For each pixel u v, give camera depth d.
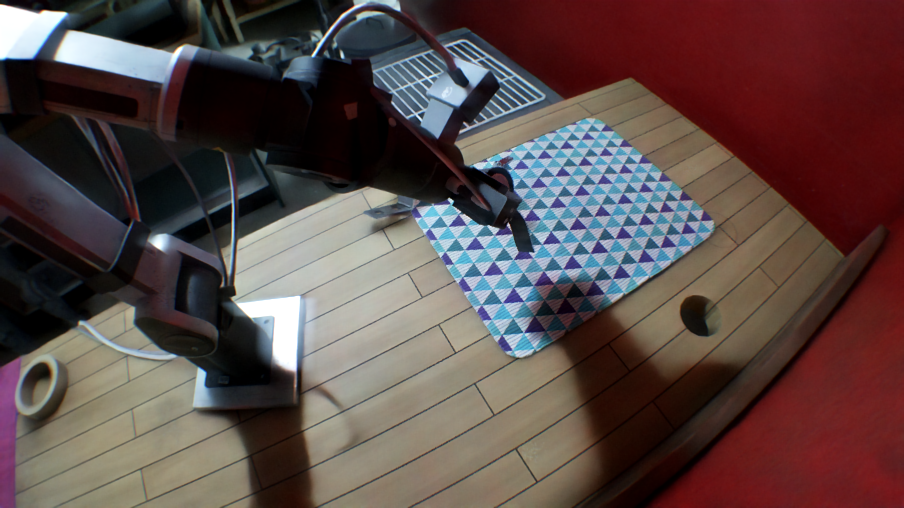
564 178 0.611
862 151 0.510
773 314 0.462
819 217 0.635
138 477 0.380
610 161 0.628
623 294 0.493
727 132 0.763
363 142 0.253
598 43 0.984
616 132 0.676
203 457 0.399
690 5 0.691
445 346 0.474
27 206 0.204
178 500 0.368
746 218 0.556
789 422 0.198
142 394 0.443
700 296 0.491
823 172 0.594
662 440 0.391
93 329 0.495
